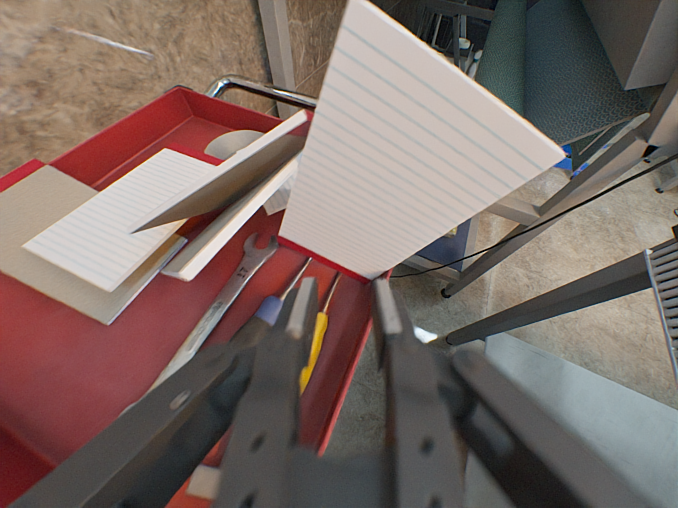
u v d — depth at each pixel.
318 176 0.149
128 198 0.251
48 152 0.284
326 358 0.216
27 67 0.245
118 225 0.231
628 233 1.303
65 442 0.174
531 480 0.052
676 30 0.296
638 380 0.906
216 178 0.148
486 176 0.115
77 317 0.220
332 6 0.711
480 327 0.721
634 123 1.956
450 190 0.128
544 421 0.055
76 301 0.214
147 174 0.273
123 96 0.332
